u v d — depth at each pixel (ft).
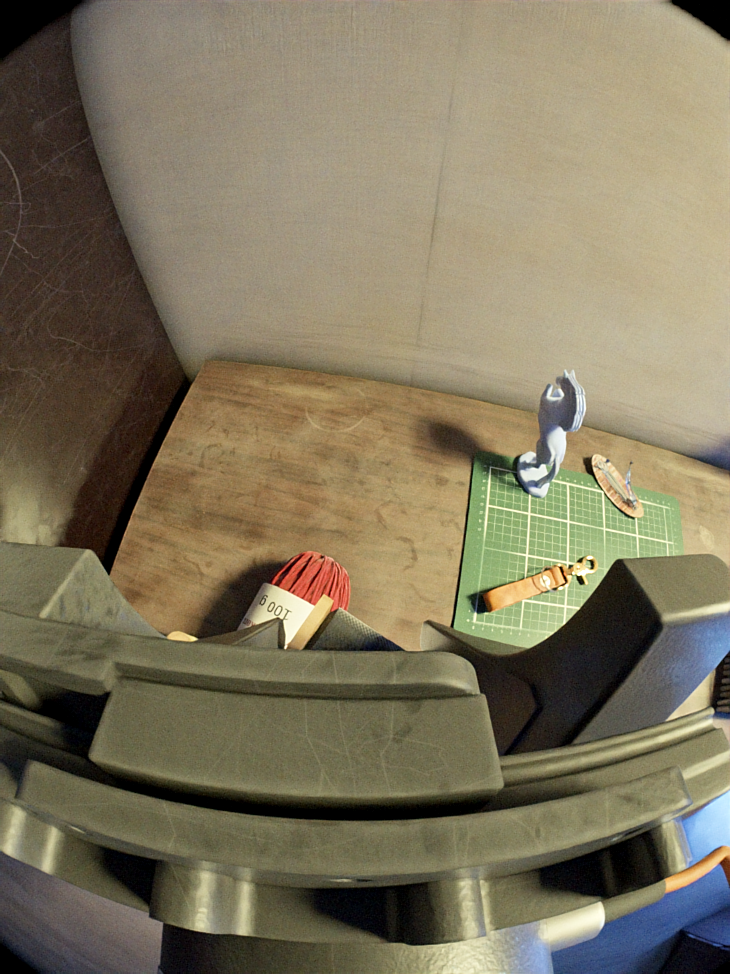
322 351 1.679
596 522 1.483
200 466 1.539
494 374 1.602
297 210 1.083
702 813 2.892
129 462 1.598
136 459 1.648
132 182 0.968
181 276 1.373
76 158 0.743
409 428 1.638
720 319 1.014
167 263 1.313
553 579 1.354
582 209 0.885
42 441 1.059
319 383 1.722
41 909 1.963
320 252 1.227
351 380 1.733
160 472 1.523
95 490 1.395
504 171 0.852
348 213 1.075
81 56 0.446
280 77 0.668
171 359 1.740
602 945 2.219
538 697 0.192
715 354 1.148
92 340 1.182
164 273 1.360
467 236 1.077
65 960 1.506
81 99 0.598
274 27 0.517
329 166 0.930
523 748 0.202
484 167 0.856
